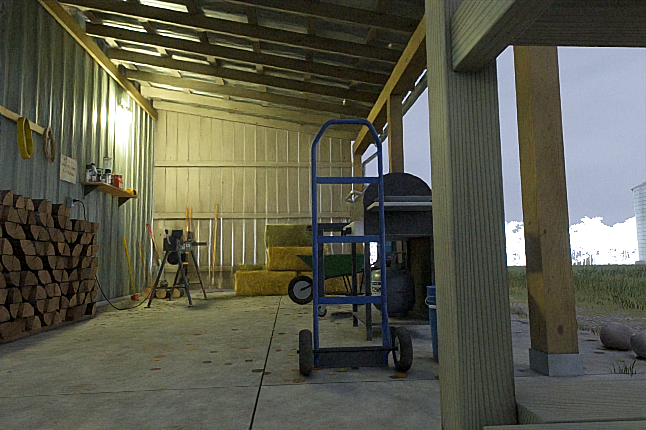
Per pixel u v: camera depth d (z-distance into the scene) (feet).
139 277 22.583
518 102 7.237
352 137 25.207
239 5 14.233
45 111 14.099
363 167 25.712
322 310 13.145
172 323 12.355
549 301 6.539
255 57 16.951
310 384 6.103
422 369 6.839
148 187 24.193
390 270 10.369
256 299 19.468
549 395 1.820
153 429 4.579
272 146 25.672
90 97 17.265
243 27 14.956
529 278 6.936
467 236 1.771
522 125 7.116
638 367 6.866
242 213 25.009
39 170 13.729
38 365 7.582
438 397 5.467
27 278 10.351
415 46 13.055
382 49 15.284
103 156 18.399
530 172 6.887
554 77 6.910
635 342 7.489
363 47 15.235
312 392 5.736
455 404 1.736
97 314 14.763
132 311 15.566
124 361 7.734
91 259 13.765
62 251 11.961
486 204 1.791
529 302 6.943
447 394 1.823
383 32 14.620
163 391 5.902
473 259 1.763
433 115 1.973
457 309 1.738
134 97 21.638
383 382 6.151
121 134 20.280
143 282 23.277
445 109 1.826
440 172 1.885
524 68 7.055
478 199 1.790
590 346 8.465
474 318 1.739
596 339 9.167
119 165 20.106
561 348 6.482
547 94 6.871
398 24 13.283
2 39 12.069
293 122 25.405
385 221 9.567
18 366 7.545
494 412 1.708
